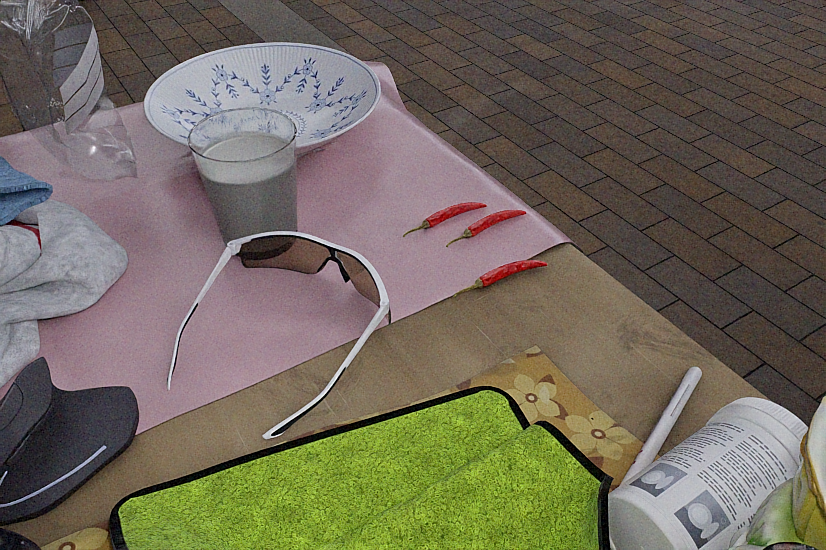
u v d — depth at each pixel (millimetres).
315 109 757
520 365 496
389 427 450
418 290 555
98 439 432
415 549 381
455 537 387
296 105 767
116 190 657
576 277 570
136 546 360
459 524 391
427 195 655
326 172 684
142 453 441
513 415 458
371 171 687
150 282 561
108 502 415
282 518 402
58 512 410
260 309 539
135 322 527
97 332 518
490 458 415
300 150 640
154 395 475
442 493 399
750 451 367
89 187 663
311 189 662
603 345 513
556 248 599
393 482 420
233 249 534
